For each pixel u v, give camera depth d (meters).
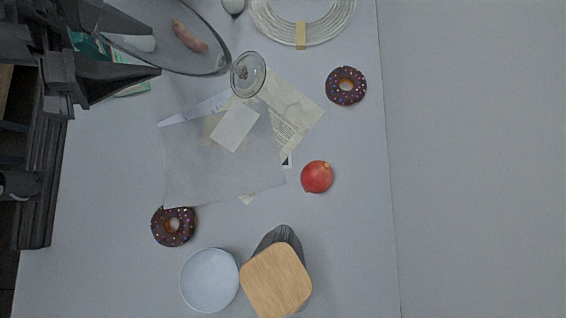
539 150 0.192
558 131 0.178
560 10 0.176
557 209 0.180
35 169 0.472
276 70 0.526
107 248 0.474
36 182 0.458
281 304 0.285
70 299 0.461
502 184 0.226
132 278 0.464
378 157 0.490
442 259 0.319
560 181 0.178
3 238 1.283
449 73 0.299
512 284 0.218
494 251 0.236
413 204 0.392
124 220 0.482
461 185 0.281
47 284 0.466
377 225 0.469
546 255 0.188
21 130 1.146
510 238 0.219
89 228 0.482
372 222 0.470
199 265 0.445
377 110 0.506
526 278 0.205
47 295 0.463
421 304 0.373
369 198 0.478
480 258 0.254
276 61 0.530
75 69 0.174
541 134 0.190
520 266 0.210
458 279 0.289
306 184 0.429
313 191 0.432
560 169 0.177
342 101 0.478
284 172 0.490
